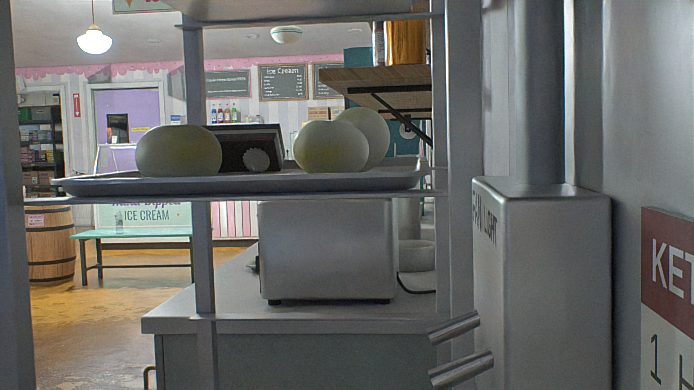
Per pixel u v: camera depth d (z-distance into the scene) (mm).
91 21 8560
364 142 699
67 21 8548
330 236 1313
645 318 199
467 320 347
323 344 1265
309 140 682
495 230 263
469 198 502
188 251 7838
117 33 9050
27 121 12919
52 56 10080
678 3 180
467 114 497
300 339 1269
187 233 5969
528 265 244
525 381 248
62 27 8775
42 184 13029
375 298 1315
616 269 242
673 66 184
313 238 1317
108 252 7943
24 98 16060
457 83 496
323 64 10168
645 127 208
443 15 964
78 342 4285
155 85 10448
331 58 10155
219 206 8011
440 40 989
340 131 682
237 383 1288
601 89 257
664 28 190
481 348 342
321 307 1318
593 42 267
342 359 1264
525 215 243
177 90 10434
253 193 572
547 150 298
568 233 242
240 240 8050
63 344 4251
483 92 894
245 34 9167
